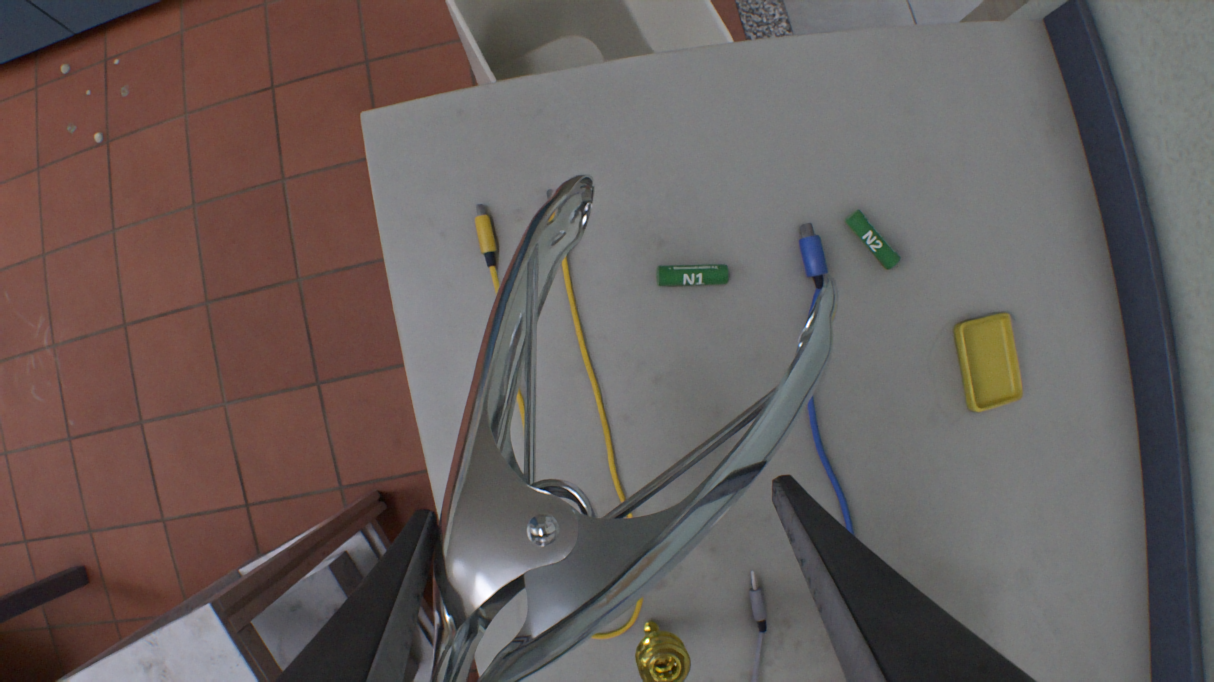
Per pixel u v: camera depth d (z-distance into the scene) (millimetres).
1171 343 461
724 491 145
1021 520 502
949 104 507
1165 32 405
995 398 499
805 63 501
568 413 486
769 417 148
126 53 1256
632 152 493
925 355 500
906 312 500
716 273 479
